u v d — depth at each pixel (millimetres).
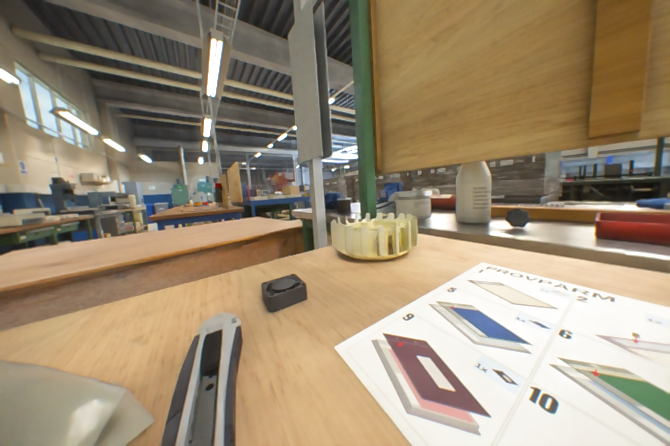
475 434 77
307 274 237
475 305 157
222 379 93
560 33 306
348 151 18669
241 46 4702
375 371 106
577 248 277
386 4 549
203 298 196
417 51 493
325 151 739
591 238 306
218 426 74
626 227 281
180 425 75
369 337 130
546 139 331
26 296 584
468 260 249
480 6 382
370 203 621
